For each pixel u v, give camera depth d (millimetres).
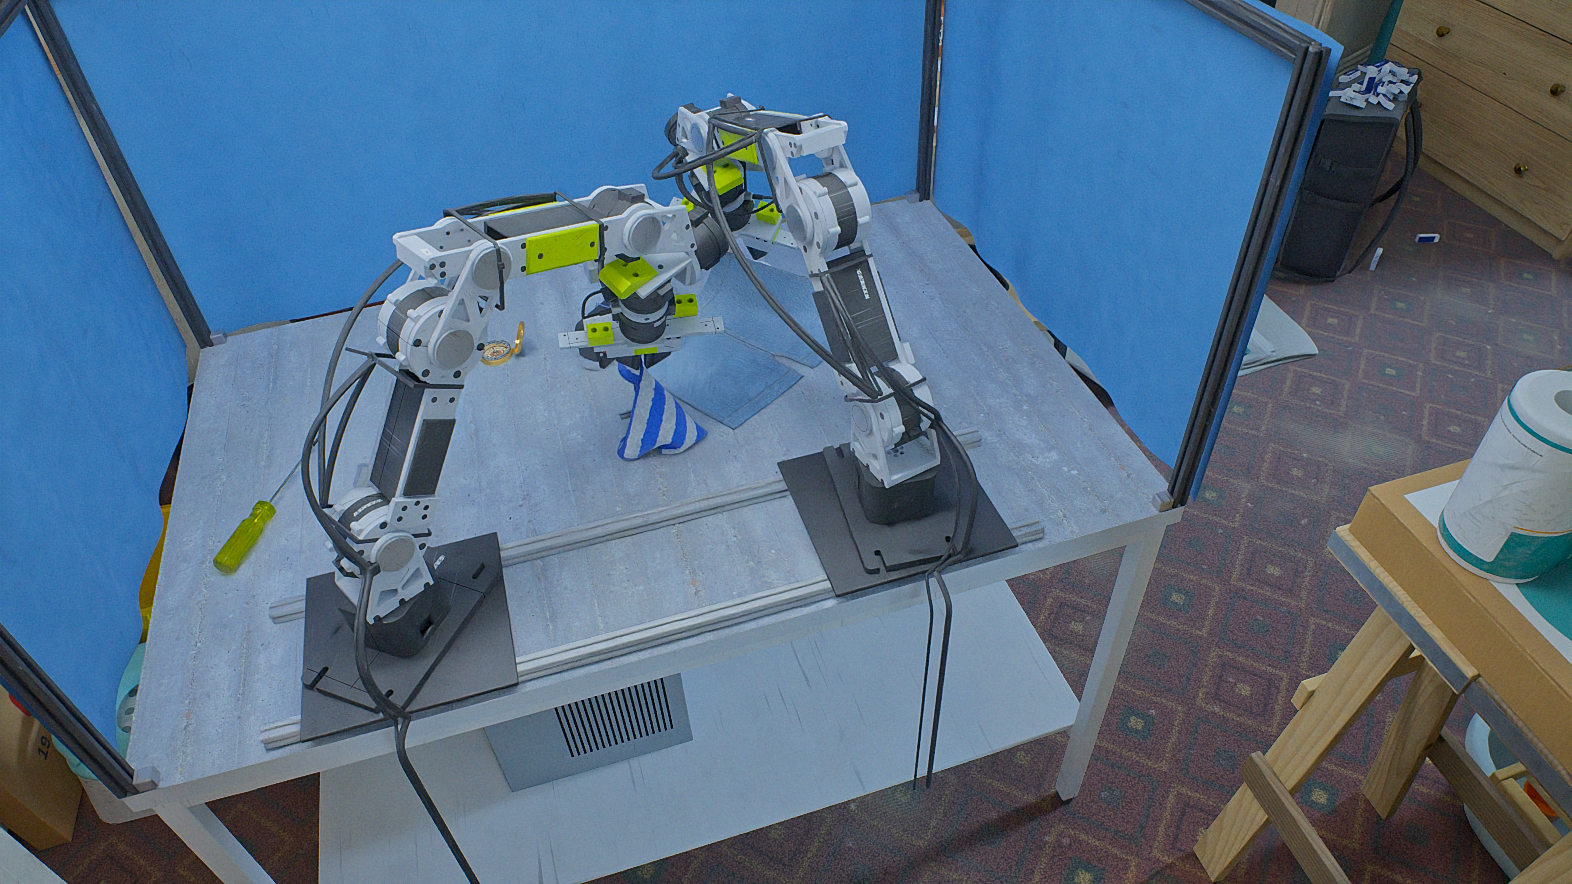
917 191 1820
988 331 1538
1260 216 982
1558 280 2890
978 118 1612
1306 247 2853
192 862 1757
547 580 1212
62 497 1082
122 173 1379
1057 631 2059
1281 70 954
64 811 1790
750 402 1433
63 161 1275
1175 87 1117
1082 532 1235
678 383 1470
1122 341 1353
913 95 1718
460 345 959
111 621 1114
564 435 1401
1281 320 2754
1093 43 1243
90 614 1078
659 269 1127
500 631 1126
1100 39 1228
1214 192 1088
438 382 973
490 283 951
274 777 1082
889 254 1704
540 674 1108
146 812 1814
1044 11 1336
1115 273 1333
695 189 1333
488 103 1509
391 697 1055
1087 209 1356
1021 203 1529
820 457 1312
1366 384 2582
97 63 1311
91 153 1363
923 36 1652
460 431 1416
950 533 1195
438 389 977
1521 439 944
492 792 1600
